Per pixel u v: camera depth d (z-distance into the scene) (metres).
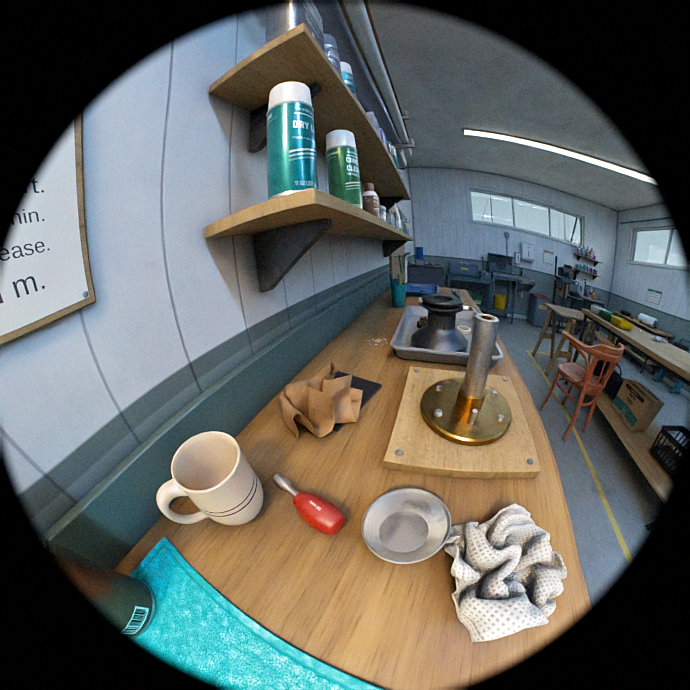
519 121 0.832
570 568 0.066
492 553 0.107
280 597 0.117
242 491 0.181
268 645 0.063
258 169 0.316
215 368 0.327
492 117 0.954
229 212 0.292
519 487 0.195
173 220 0.202
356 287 0.933
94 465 0.114
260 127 0.238
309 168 0.198
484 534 0.143
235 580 0.126
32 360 0.059
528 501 0.170
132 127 0.078
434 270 2.334
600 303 2.092
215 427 0.300
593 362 0.765
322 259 0.627
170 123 0.117
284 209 0.205
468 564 0.116
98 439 0.128
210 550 0.154
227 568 0.138
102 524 0.089
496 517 0.158
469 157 2.119
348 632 0.082
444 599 0.100
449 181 2.924
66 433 0.089
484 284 3.523
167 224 0.195
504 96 0.606
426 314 0.847
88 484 0.099
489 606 0.060
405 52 0.458
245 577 0.132
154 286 0.204
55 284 0.073
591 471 0.662
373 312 0.939
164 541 0.141
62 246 0.070
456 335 0.544
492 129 1.166
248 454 0.310
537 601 0.051
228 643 0.056
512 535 0.133
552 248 2.581
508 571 0.086
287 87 0.125
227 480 0.164
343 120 0.312
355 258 0.888
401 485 0.251
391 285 0.960
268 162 0.191
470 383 0.302
